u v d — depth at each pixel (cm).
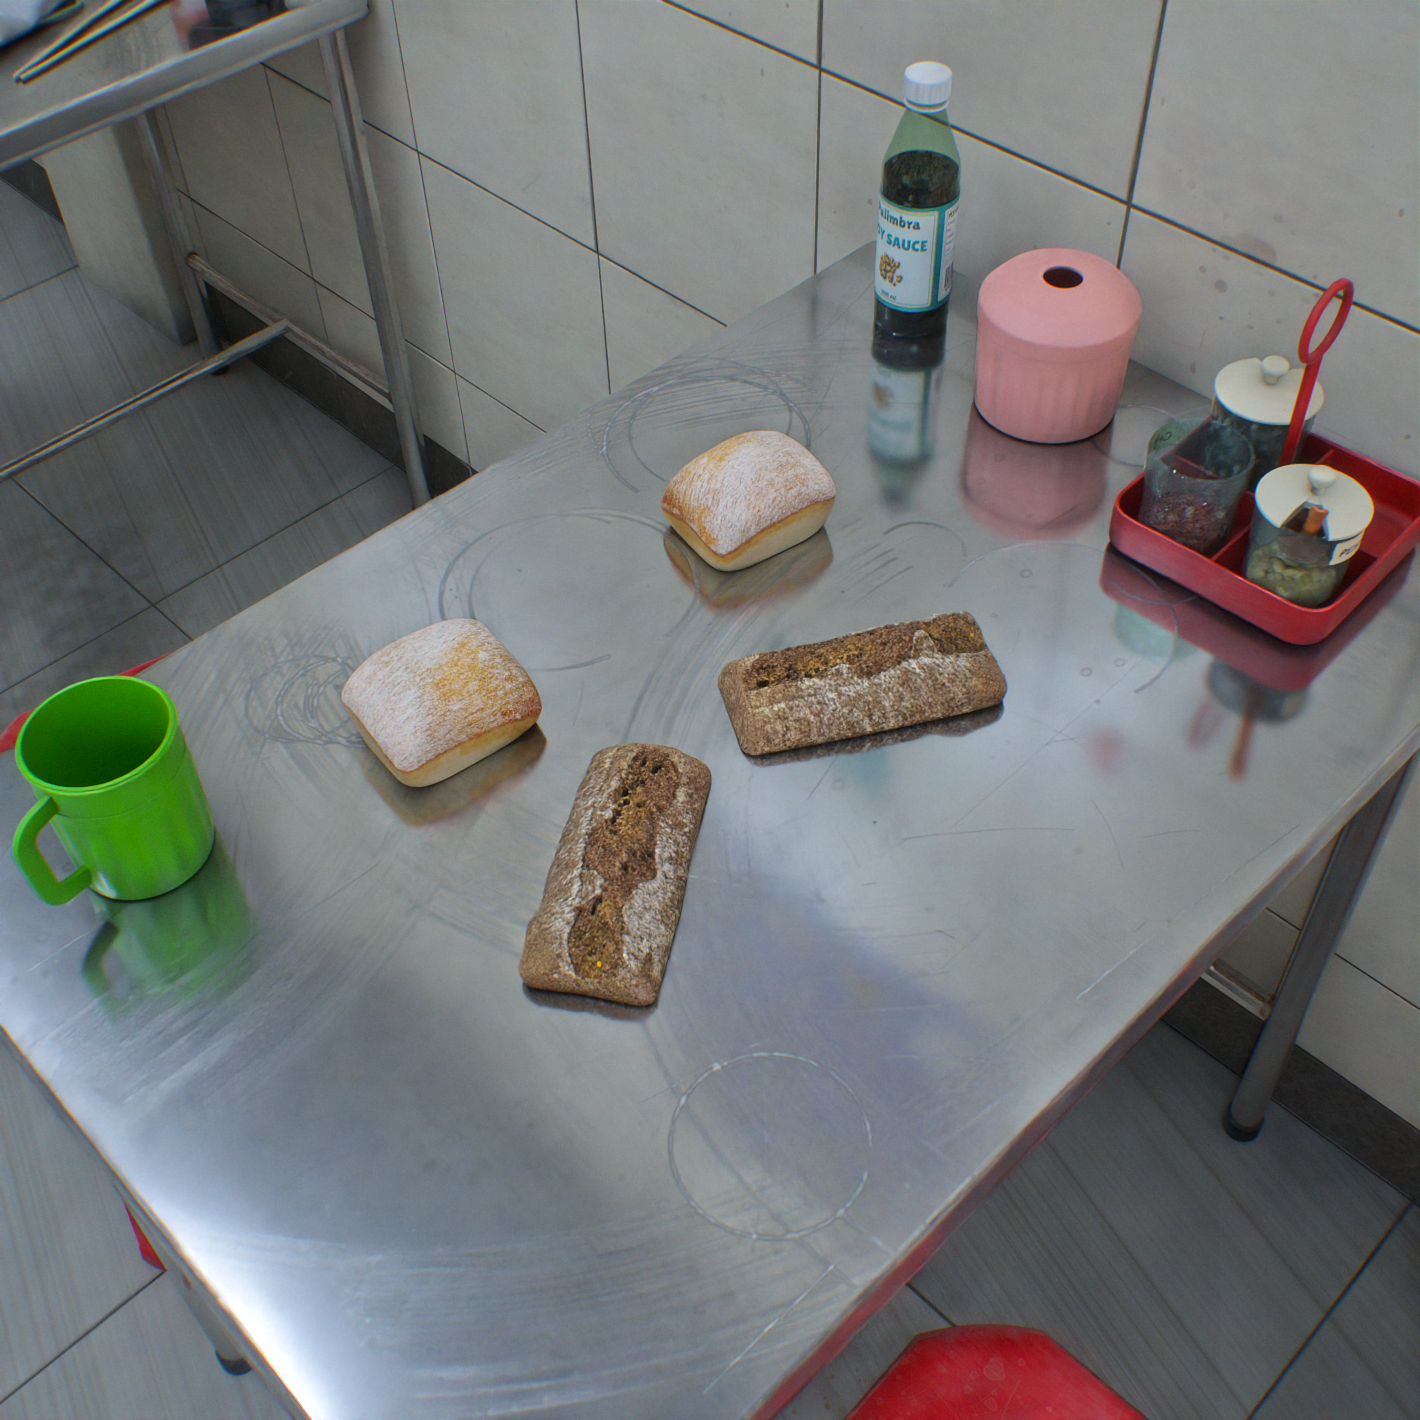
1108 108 116.6
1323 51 102.9
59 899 89.2
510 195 178.0
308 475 235.7
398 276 206.1
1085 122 118.7
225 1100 84.1
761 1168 81.0
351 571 111.0
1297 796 96.2
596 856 89.3
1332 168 106.7
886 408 121.9
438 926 91.2
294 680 104.2
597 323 179.3
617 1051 85.6
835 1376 148.2
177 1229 79.5
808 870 93.3
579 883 88.9
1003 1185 160.2
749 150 146.3
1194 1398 146.1
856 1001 87.4
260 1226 79.5
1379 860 137.1
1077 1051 85.1
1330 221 108.8
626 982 86.2
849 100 134.3
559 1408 73.4
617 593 109.0
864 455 118.3
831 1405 146.4
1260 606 103.7
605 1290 77.0
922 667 99.7
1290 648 104.4
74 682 208.7
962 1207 80.8
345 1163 81.6
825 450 118.7
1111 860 93.4
